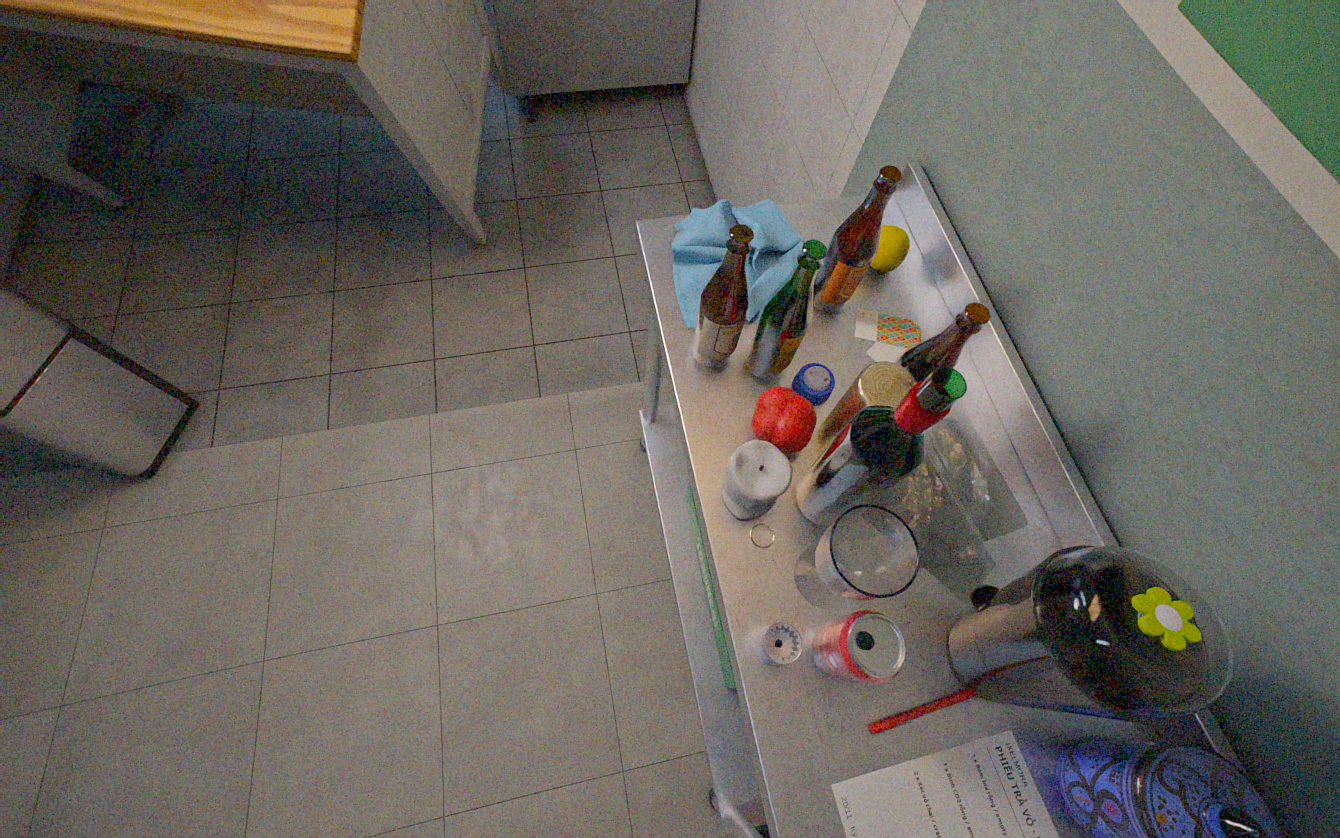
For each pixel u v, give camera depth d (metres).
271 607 1.394
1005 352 0.740
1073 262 0.653
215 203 1.892
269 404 1.612
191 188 1.911
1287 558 0.501
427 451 1.584
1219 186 0.506
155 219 1.849
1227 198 0.501
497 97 2.190
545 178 2.032
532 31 1.854
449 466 1.570
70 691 1.302
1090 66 0.602
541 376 1.703
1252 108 0.478
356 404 1.629
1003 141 0.725
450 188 1.527
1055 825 0.578
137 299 1.724
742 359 0.780
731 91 1.701
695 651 1.228
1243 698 0.555
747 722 0.612
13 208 1.791
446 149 1.492
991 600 0.569
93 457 1.358
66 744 1.262
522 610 1.428
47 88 1.636
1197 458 0.556
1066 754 0.588
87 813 1.216
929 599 0.662
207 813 1.224
